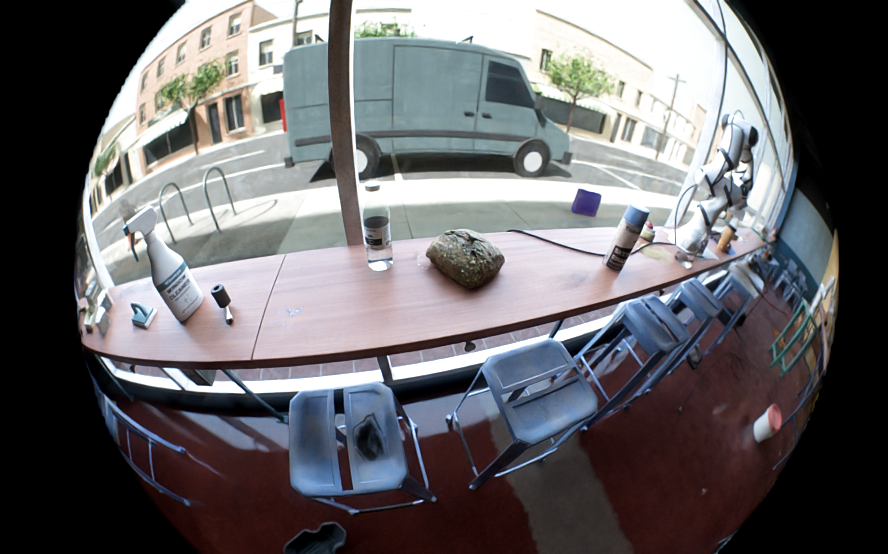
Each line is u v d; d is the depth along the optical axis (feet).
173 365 0.953
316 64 8.518
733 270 4.486
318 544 1.987
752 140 1.520
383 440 1.761
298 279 1.711
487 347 4.958
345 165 1.756
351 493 1.361
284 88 8.688
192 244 7.427
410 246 2.167
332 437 1.693
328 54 1.186
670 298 4.102
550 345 2.675
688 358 5.136
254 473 2.610
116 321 0.846
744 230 5.187
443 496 3.046
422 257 2.055
